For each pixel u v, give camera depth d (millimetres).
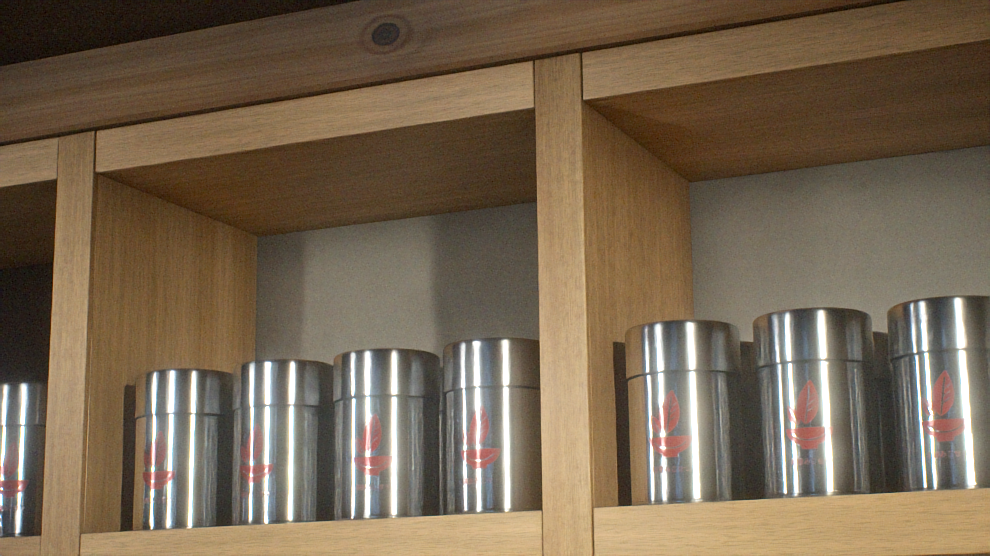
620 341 1042
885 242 1143
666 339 977
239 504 1078
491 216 1266
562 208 1012
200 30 1137
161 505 1099
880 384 1016
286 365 1086
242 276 1318
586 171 1018
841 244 1155
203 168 1153
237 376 1099
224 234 1300
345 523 1030
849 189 1160
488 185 1206
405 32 1072
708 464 961
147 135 1147
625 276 1063
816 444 933
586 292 996
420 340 1270
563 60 1031
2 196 1215
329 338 1301
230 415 1130
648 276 1103
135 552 1086
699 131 1088
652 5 1007
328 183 1194
